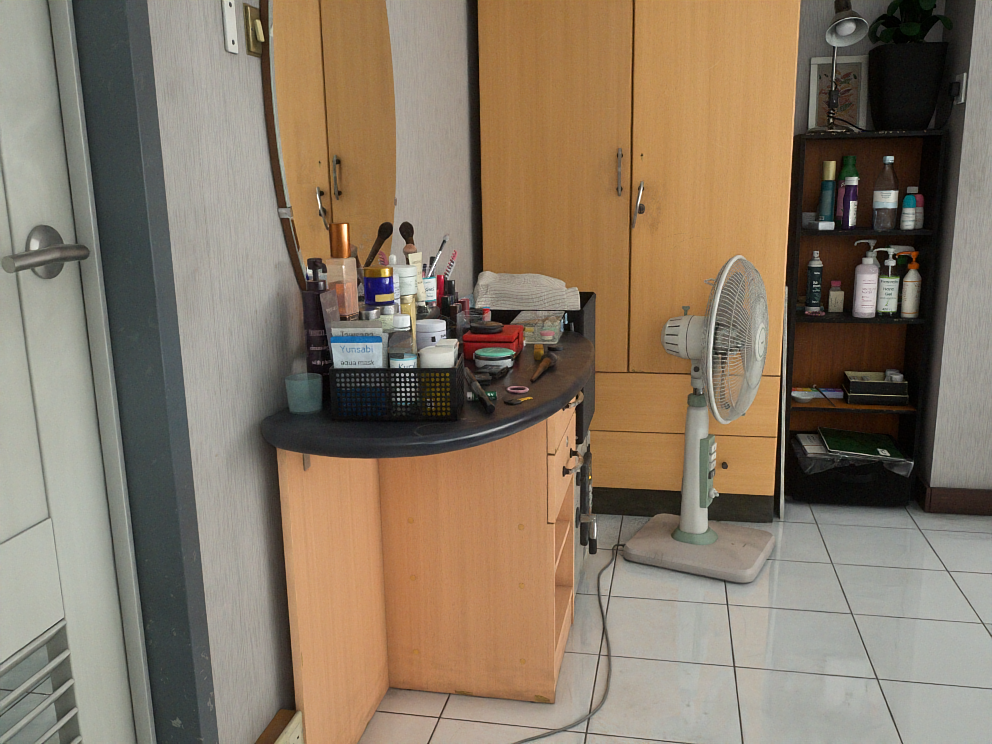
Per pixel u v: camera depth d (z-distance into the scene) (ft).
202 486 4.040
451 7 8.132
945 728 5.781
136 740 4.092
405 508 6.010
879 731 5.762
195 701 4.011
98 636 3.798
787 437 9.847
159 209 3.613
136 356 3.685
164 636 3.966
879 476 9.401
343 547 5.383
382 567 6.125
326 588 5.133
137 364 3.693
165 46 3.659
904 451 9.645
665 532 8.612
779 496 9.316
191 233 3.892
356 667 5.665
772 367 8.806
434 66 7.628
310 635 4.922
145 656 3.995
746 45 8.216
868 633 6.982
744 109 8.339
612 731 5.812
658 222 8.717
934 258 9.153
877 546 8.591
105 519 3.824
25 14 3.281
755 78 8.262
